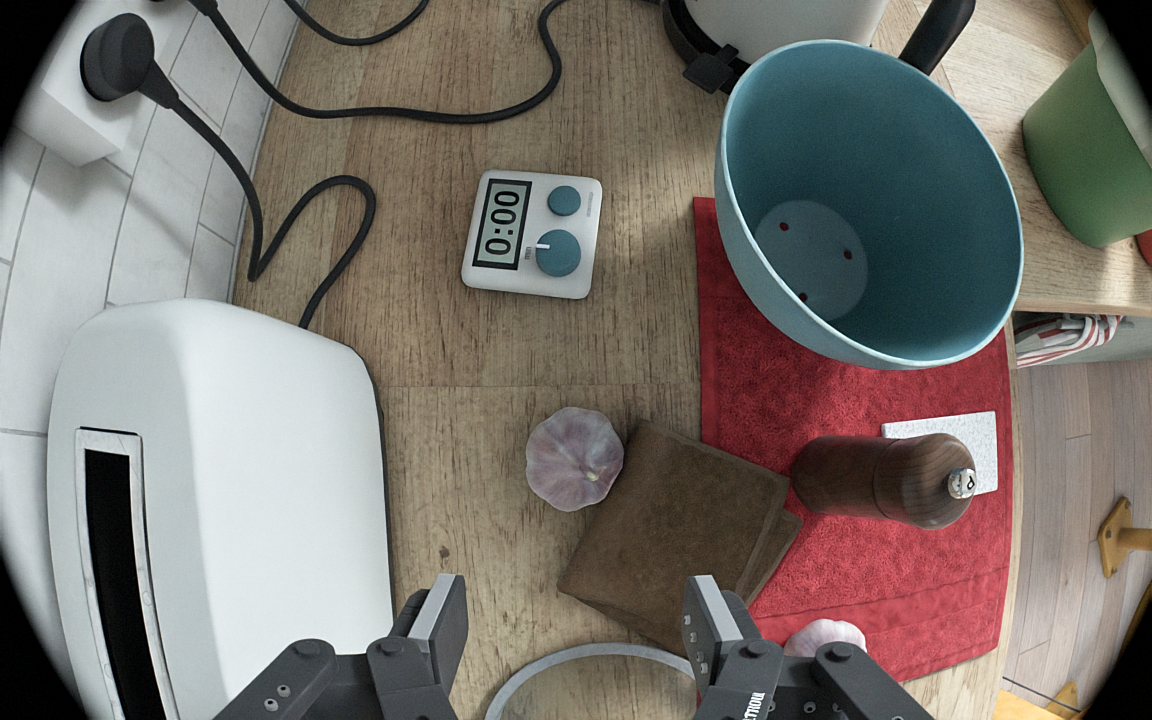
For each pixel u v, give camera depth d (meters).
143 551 0.138
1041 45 0.408
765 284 0.228
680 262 0.350
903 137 0.285
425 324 0.342
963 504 0.186
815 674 0.095
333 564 0.227
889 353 0.274
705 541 0.307
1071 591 1.140
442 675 0.111
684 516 0.312
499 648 0.307
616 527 0.305
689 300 0.345
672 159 0.363
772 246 0.342
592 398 0.335
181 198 0.276
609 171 0.361
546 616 0.311
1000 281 0.234
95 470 0.148
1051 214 0.364
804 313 0.215
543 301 0.345
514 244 0.327
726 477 0.313
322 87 0.376
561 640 0.309
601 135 0.366
